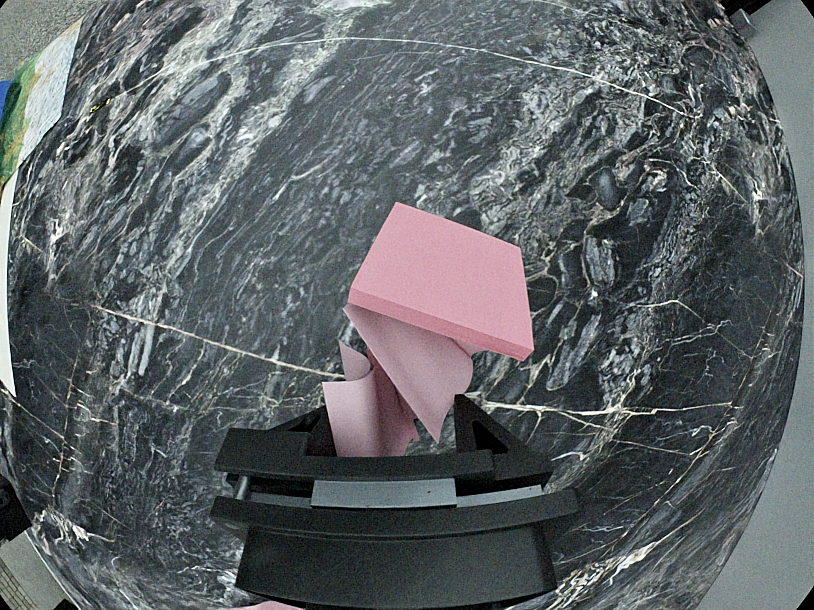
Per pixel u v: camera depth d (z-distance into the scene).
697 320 0.169
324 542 0.063
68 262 0.161
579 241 0.164
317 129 0.158
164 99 0.153
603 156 0.160
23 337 0.164
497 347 0.106
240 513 0.065
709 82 0.153
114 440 0.172
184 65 0.152
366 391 0.108
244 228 0.162
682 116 0.157
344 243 0.163
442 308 0.105
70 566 0.192
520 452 0.103
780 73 0.121
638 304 0.167
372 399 0.113
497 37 0.154
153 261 0.162
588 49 0.154
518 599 0.070
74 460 0.174
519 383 0.169
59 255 0.160
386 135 0.159
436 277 0.116
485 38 0.154
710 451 0.178
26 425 0.172
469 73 0.156
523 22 0.152
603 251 0.164
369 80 0.156
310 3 0.150
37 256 0.159
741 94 0.153
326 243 0.163
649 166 0.160
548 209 0.163
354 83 0.156
